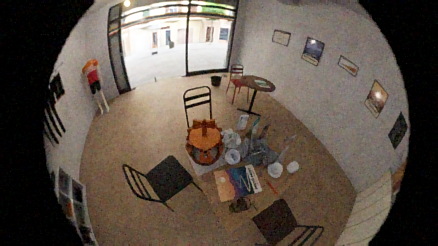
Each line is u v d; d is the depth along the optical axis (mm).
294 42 1865
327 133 1925
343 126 1525
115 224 587
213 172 735
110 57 1570
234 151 804
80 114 1075
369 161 912
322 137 2064
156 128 1846
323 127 1995
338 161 1712
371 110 823
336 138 1726
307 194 1293
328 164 1698
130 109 2108
